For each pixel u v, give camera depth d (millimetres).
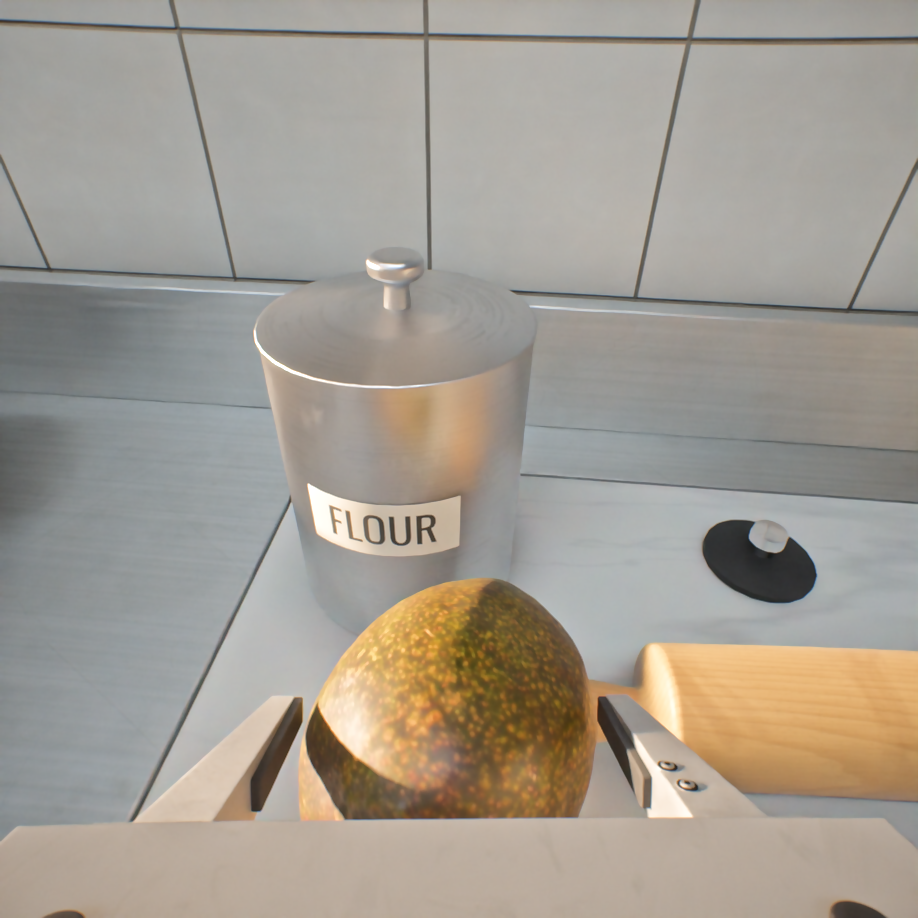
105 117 370
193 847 64
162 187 393
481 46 326
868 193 351
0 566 331
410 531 242
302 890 58
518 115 345
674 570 335
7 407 466
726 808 92
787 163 346
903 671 222
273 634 297
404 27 325
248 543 348
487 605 143
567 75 331
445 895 57
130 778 239
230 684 274
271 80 347
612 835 66
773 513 375
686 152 348
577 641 295
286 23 330
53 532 353
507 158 360
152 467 406
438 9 318
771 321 383
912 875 61
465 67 333
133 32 340
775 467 415
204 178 386
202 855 62
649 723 123
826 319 383
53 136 380
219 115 362
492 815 110
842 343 386
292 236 404
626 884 59
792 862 62
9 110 374
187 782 99
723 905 56
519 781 113
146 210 403
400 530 241
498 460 244
